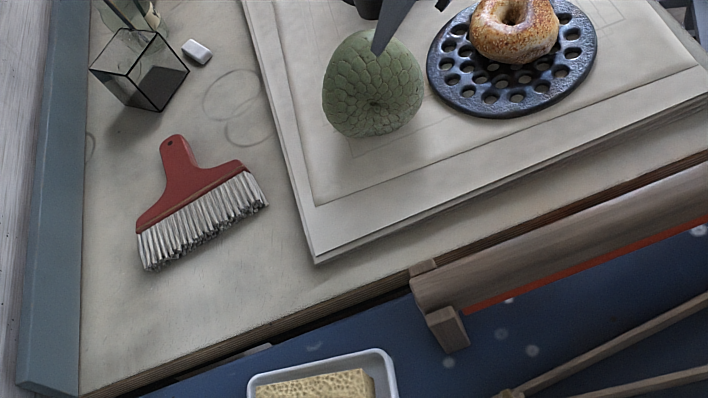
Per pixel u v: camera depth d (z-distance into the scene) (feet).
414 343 1.613
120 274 2.126
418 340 1.613
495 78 1.885
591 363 1.411
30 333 1.821
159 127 2.486
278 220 2.002
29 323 1.841
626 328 1.443
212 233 2.040
